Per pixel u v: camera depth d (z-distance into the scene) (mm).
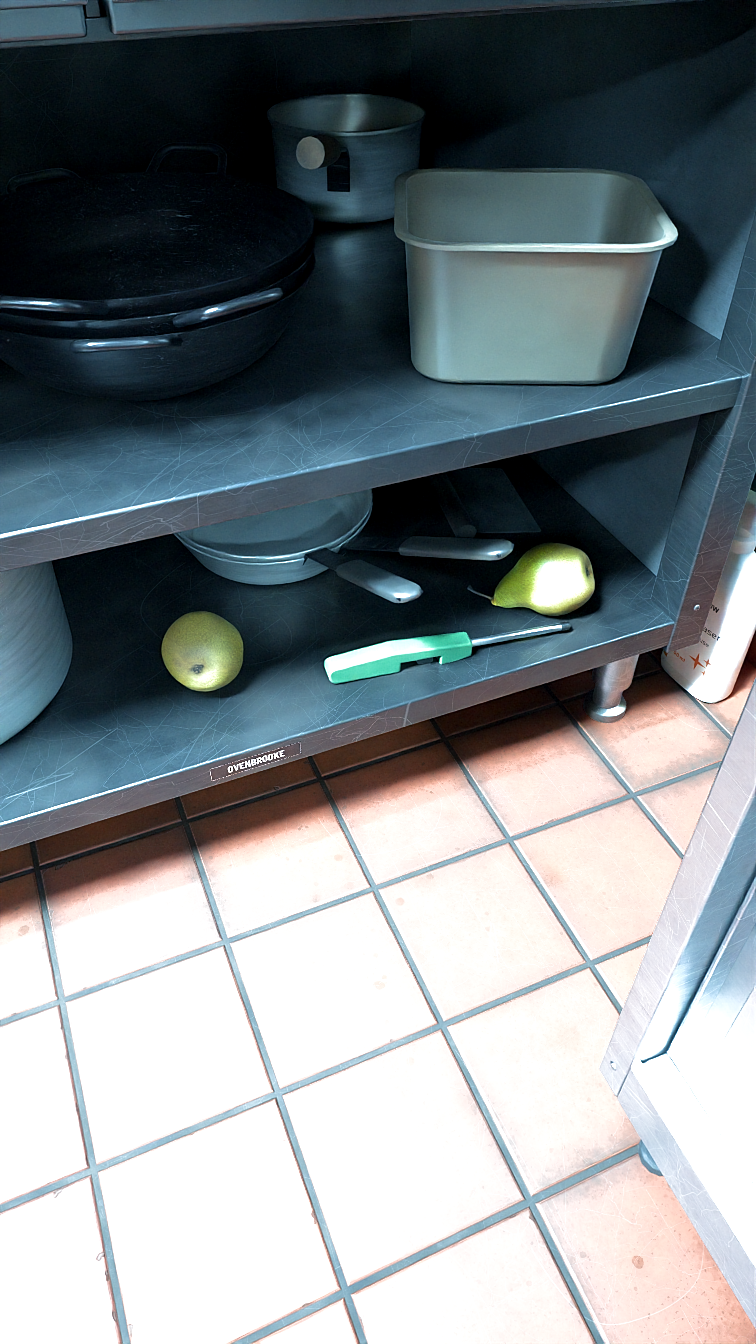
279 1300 697
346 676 913
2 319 653
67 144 1167
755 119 762
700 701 1166
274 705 898
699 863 510
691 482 906
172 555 1078
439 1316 690
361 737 908
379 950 911
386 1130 787
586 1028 853
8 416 750
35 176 839
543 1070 825
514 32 1031
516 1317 690
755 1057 562
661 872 979
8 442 719
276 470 690
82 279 833
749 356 793
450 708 934
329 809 1039
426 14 540
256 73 1199
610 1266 714
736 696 1173
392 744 1111
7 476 683
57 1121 792
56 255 827
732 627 1073
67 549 654
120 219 848
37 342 654
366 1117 795
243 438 725
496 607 1009
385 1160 770
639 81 873
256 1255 719
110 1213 740
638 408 781
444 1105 803
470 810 1038
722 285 844
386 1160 770
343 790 1059
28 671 846
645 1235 730
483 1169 765
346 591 1029
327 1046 840
